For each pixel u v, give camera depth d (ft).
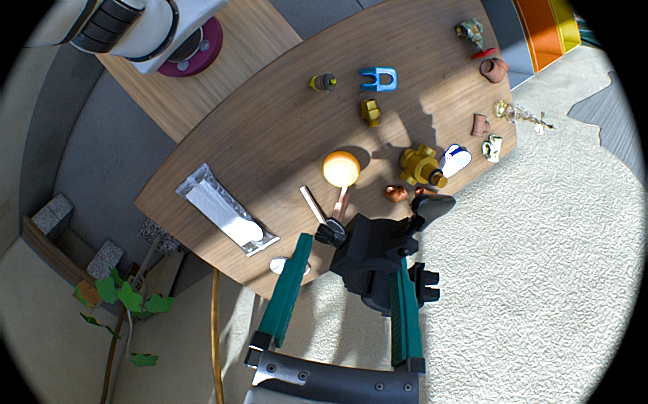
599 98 0.718
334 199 1.410
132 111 2.857
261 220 1.425
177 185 1.189
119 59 0.987
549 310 0.636
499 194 1.311
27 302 1.721
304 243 0.563
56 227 2.929
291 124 1.102
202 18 0.676
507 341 0.720
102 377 2.540
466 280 1.126
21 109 0.869
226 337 2.042
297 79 0.967
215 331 1.789
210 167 1.166
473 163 1.390
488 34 0.806
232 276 1.702
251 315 2.081
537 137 1.278
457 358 0.848
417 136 1.224
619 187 0.472
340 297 1.648
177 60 1.013
